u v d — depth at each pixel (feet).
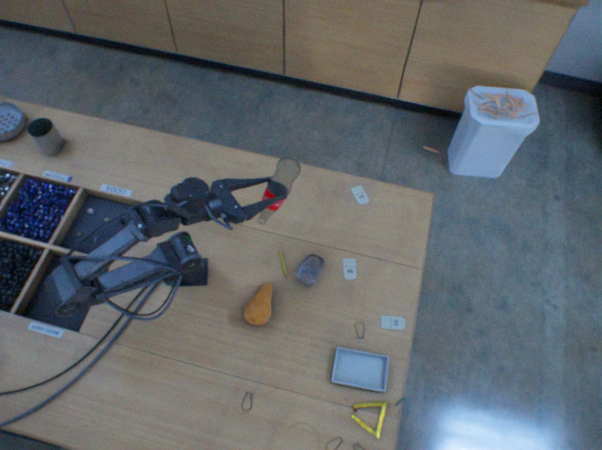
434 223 8.121
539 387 6.899
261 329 4.161
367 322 4.217
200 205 3.457
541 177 8.630
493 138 7.666
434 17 7.301
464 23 7.259
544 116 9.312
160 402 3.856
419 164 8.682
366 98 9.357
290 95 9.364
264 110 9.168
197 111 9.112
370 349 4.106
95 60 9.670
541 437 6.580
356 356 4.065
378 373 4.004
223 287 4.330
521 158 8.816
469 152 8.022
